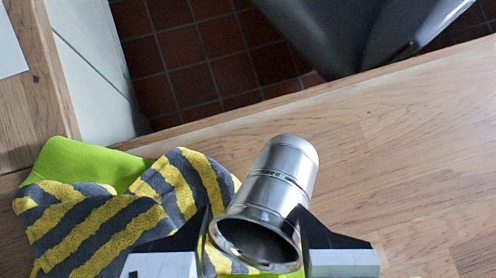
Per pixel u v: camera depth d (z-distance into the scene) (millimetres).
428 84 475
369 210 445
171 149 441
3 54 444
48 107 439
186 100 1375
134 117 1070
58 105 440
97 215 379
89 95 690
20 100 438
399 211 448
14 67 442
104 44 973
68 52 648
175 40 1407
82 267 372
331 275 218
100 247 370
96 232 375
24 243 415
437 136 465
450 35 1484
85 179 419
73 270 373
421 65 478
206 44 1413
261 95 1397
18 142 431
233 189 399
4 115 434
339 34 964
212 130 447
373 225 443
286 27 1039
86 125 618
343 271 216
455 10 698
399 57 752
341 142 456
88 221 378
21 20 452
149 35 1403
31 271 411
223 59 1409
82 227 379
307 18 979
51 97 441
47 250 383
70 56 652
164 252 228
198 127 447
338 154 453
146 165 417
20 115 435
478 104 475
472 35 1490
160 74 1383
